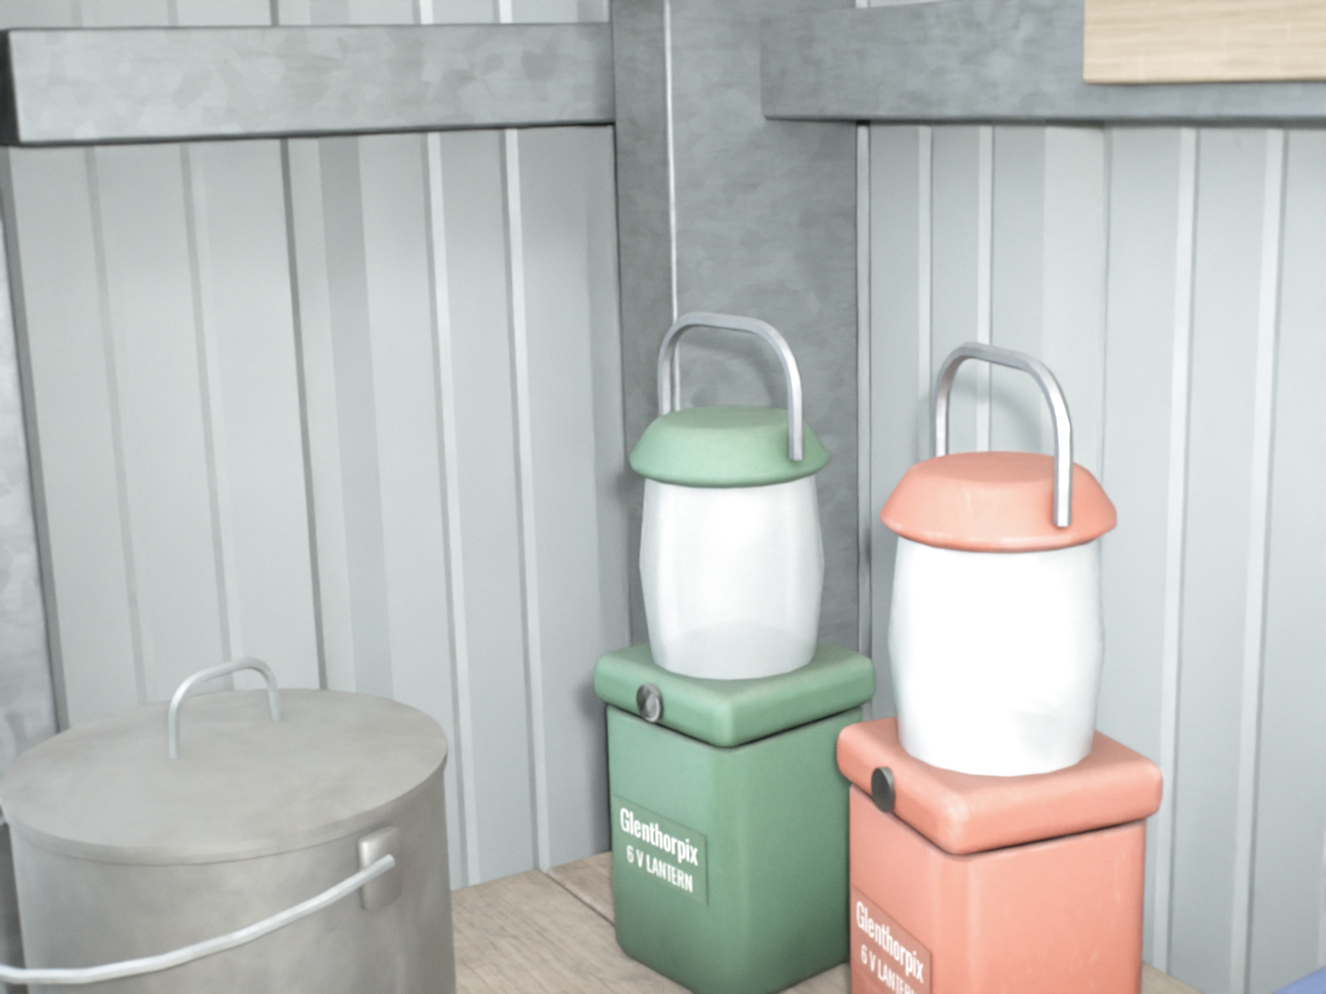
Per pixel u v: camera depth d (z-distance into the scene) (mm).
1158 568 888
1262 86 709
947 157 981
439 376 1086
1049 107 810
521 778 1162
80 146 955
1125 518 903
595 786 1192
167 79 903
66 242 960
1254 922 866
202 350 1009
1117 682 924
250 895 566
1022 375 953
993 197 955
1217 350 838
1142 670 907
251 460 1033
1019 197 937
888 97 906
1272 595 830
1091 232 926
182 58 905
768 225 1018
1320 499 799
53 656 1001
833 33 937
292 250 1040
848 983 759
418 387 1078
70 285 965
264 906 569
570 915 827
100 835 566
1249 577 840
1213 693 869
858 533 1094
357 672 1116
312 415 1074
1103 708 935
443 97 980
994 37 834
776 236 1022
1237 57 701
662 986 759
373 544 1088
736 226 1007
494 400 1105
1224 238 825
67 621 995
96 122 889
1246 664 849
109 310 980
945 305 999
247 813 574
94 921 571
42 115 876
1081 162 918
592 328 1161
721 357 1017
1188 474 863
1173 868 909
